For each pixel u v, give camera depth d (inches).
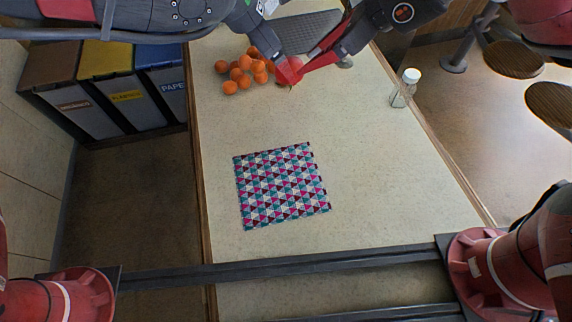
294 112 34.25
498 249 19.13
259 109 34.69
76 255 54.91
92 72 50.01
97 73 49.83
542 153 63.66
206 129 33.30
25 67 51.30
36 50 53.83
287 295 23.69
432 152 30.64
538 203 16.74
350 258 23.85
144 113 63.41
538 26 10.21
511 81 75.68
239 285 24.21
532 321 18.70
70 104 55.94
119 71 50.31
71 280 22.74
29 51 53.79
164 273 23.42
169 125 66.52
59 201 55.82
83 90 53.98
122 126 63.92
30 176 50.09
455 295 23.29
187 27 8.04
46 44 55.23
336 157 30.69
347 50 14.27
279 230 26.63
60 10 6.05
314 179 29.19
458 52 75.25
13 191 45.97
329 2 46.52
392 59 67.54
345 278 24.24
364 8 13.98
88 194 61.82
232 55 40.22
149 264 53.58
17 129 49.59
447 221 26.58
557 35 9.95
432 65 79.91
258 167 30.16
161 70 53.72
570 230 11.32
